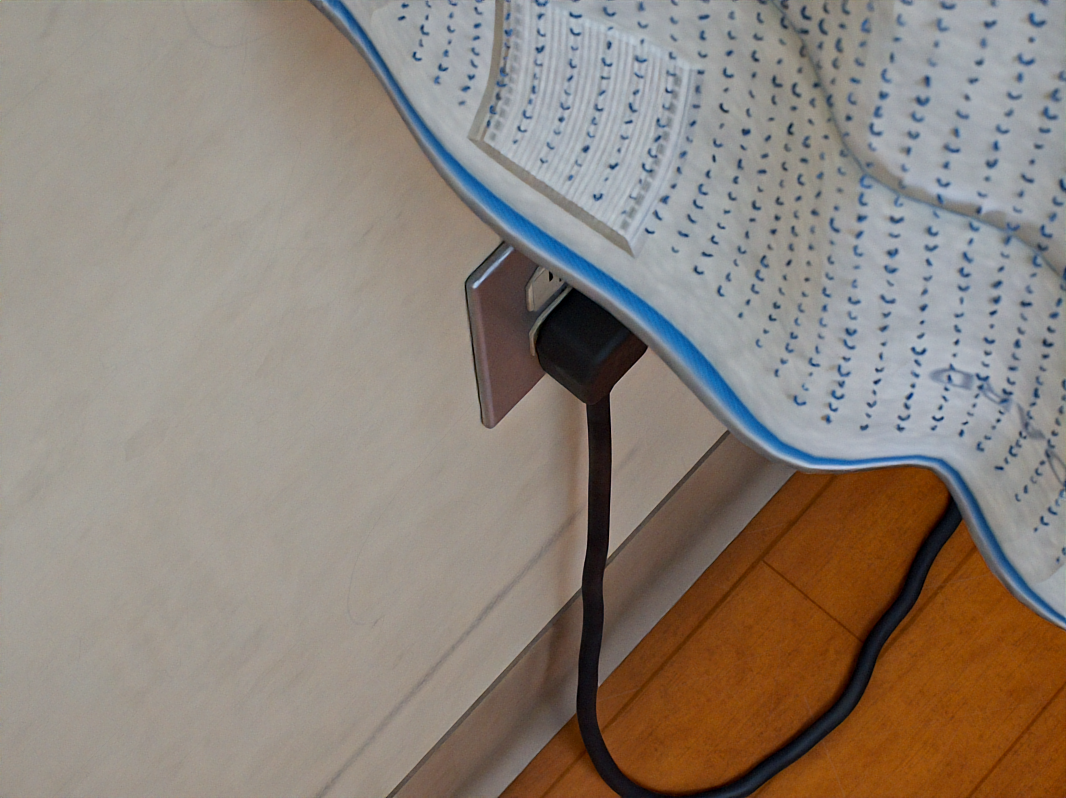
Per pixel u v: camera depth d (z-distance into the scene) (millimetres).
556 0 582
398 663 1268
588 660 1375
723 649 1521
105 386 856
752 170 589
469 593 1285
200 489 964
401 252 969
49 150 741
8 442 829
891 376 592
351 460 1059
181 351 882
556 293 1097
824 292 574
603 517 1262
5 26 687
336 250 926
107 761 1060
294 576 1091
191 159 806
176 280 848
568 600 1425
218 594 1040
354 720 1271
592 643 1364
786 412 630
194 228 835
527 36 599
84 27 715
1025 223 518
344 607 1160
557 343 1098
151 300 843
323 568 1111
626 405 1290
